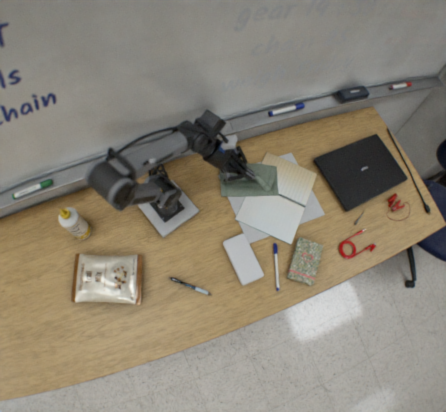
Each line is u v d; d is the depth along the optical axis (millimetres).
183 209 1000
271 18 665
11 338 819
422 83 1159
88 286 859
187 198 1018
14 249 928
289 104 1033
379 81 1094
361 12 717
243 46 726
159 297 907
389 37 851
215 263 957
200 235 988
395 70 1052
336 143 1159
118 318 875
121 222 988
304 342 1564
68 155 848
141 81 714
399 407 1420
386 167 1108
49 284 896
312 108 1034
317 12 684
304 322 1605
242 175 940
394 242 1017
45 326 846
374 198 1078
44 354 813
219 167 904
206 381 1465
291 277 930
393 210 1054
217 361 1507
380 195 1085
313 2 649
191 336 870
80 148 844
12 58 501
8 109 608
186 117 909
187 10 575
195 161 1089
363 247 1003
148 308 892
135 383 1437
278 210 1029
